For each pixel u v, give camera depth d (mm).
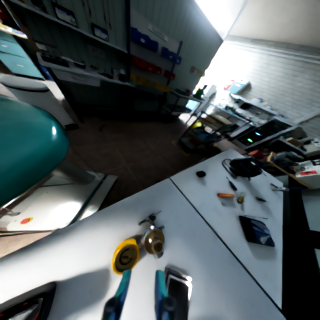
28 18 786
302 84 1949
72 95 1380
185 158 1625
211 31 1420
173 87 2017
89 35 892
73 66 981
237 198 484
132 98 1437
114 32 1041
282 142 1842
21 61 1633
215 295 229
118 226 262
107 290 189
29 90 793
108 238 240
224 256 291
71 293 175
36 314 130
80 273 192
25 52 1594
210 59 1815
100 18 929
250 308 233
